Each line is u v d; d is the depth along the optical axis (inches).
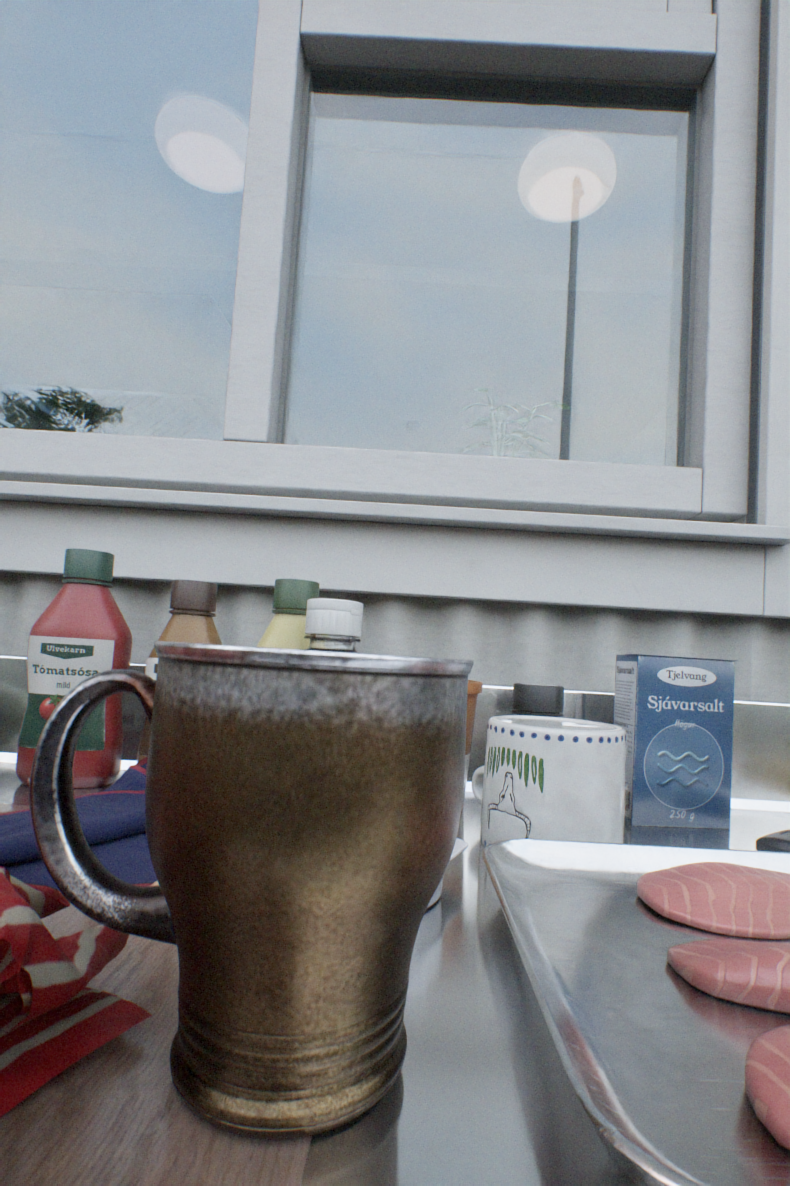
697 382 27.12
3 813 15.97
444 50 27.76
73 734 7.11
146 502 23.67
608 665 24.91
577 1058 6.90
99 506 24.68
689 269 28.19
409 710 6.02
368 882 5.79
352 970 6.07
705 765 19.17
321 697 5.66
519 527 24.02
